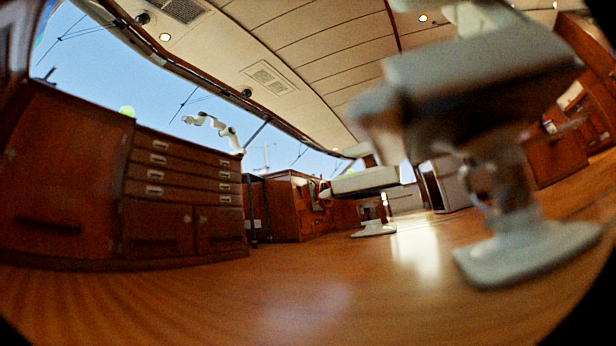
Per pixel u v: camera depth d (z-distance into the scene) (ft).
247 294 1.480
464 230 2.455
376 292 1.189
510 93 0.768
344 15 4.021
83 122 2.018
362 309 0.929
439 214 6.133
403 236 3.691
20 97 1.135
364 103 1.226
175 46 4.298
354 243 4.139
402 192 14.921
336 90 7.682
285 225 6.195
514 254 0.662
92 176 1.964
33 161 1.255
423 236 3.102
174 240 2.597
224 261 3.211
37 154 1.324
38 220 1.072
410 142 1.523
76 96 1.943
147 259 2.131
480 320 0.316
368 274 1.734
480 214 3.301
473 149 1.330
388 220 8.024
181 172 3.356
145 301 1.007
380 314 0.792
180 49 4.451
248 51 5.027
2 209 0.687
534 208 0.750
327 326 0.764
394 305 0.870
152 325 0.637
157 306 0.962
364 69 6.407
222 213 3.729
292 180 6.814
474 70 0.858
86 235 1.557
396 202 14.879
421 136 1.403
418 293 0.943
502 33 0.714
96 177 2.011
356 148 5.570
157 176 2.937
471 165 1.534
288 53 5.430
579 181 1.162
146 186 2.652
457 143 1.416
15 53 0.591
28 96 1.255
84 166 1.901
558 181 2.219
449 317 0.482
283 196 6.658
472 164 1.530
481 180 1.275
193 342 0.538
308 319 0.897
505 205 0.996
